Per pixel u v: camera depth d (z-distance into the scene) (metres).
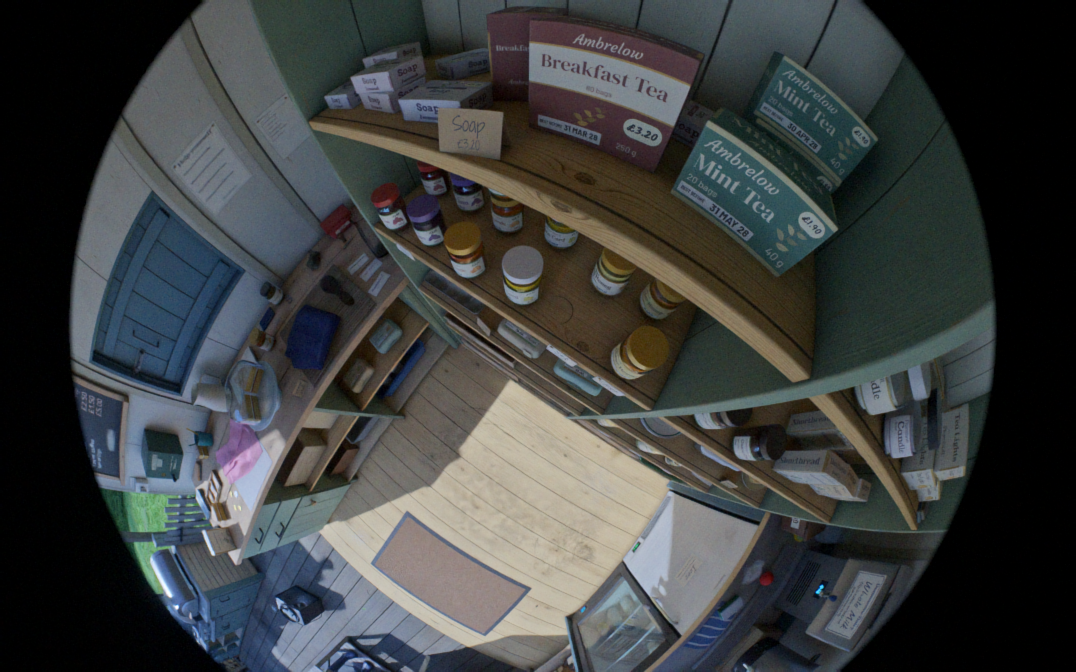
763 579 0.432
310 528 0.968
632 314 0.498
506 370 1.376
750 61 0.143
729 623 0.393
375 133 0.225
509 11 0.146
